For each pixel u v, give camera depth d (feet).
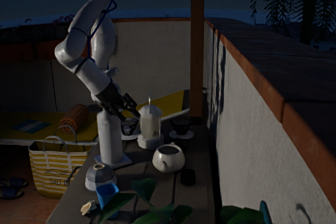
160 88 8.260
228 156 2.974
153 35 7.733
